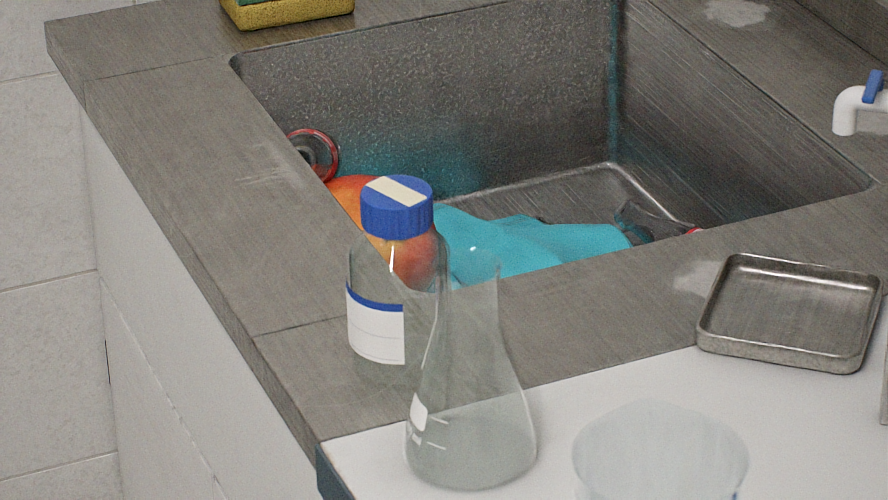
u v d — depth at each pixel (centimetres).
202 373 172.0
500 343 145.4
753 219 159.0
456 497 131.1
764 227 158.0
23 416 208.5
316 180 164.9
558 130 201.3
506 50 194.9
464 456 134.7
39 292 202.8
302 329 147.2
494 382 141.5
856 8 182.4
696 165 190.5
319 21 189.2
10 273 200.6
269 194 163.2
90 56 183.8
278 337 146.4
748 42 184.4
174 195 163.2
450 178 199.0
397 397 140.2
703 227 191.8
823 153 169.9
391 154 195.1
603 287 151.3
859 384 140.8
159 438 193.3
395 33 189.4
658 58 192.8
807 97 175.6
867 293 149.5
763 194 180.3
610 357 143.8
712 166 187.7
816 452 134.5
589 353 144.3
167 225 162.2
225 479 172.5
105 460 214.7
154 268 180.0
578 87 199.9
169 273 175.2
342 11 189.6
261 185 164.4
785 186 176.6
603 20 197.5
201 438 177.4
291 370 143.0
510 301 149.9
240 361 159.7
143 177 166.2
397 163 195.9
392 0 192.7
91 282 204.5
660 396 139.9
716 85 183.8
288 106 188.6
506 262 178.6
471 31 192.4
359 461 134.4
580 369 142.7
